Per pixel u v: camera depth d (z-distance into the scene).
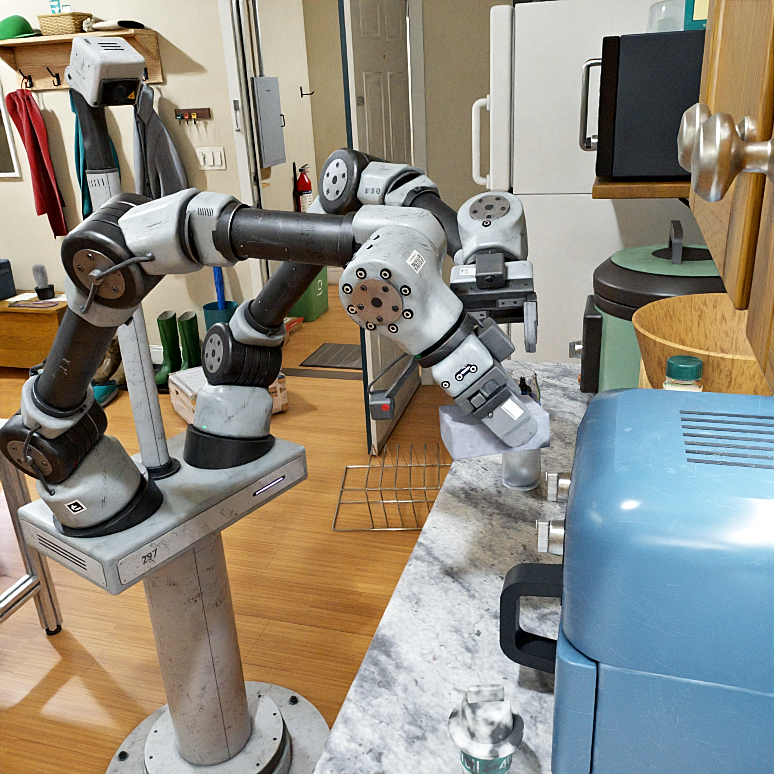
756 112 0.356
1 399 4.161
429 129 3.550
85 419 1.222
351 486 3.060
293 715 1.896
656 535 0.541
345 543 2.680
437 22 3.366
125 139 4.027
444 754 0.720
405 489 3.009
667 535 0.539
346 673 2.087
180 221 0.811
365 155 1.224
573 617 0.603
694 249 1.350
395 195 1.131
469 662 0.832
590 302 1.410
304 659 2.146
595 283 1.346
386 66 3.113
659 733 0.598
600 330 1.345
